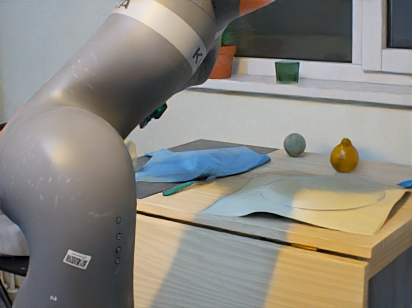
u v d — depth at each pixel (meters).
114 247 0.880
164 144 2.407
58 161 0.841
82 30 2.531
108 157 0.867
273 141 2.158
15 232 2.005
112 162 0.868
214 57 1.331
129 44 0.920
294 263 1.330
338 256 1.295
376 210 1.406
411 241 1.549
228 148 2.042
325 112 2.038
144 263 1.556
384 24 2.008
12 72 2.797
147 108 0.979
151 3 0.929
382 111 1.936
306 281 1.322
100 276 0.883
